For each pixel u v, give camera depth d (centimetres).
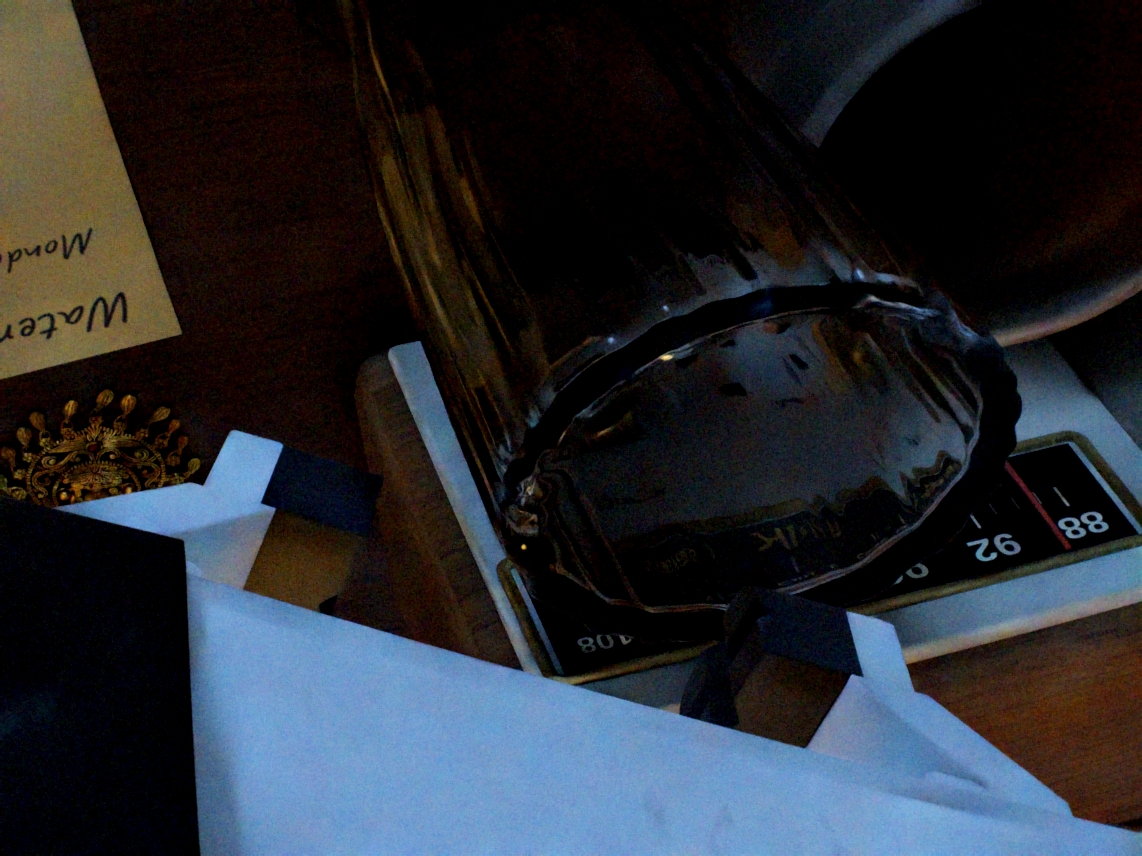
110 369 49.4
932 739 16.1
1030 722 41.7
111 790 9.3
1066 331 48.0
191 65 43.6
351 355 51.4
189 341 49.5
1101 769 44.4
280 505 16.4
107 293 47.5
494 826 11.3
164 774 9.7
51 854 8.5
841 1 37.7
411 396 47.5
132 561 12.6
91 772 9.4
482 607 42.4
